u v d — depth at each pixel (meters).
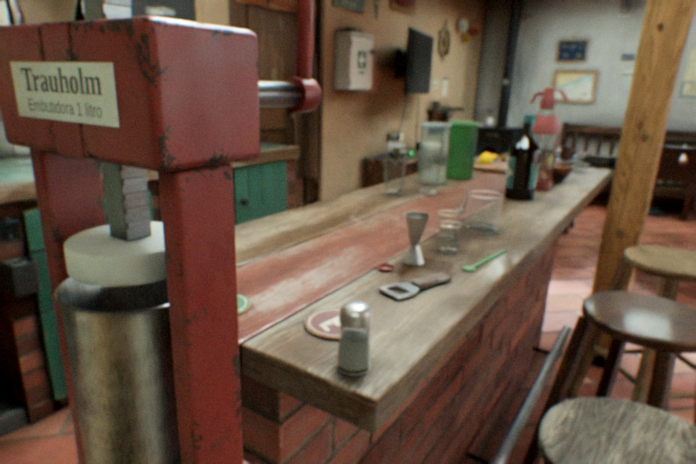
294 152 2.749
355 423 0.543
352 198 1.444
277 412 0.658
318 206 1.337
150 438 0.316
